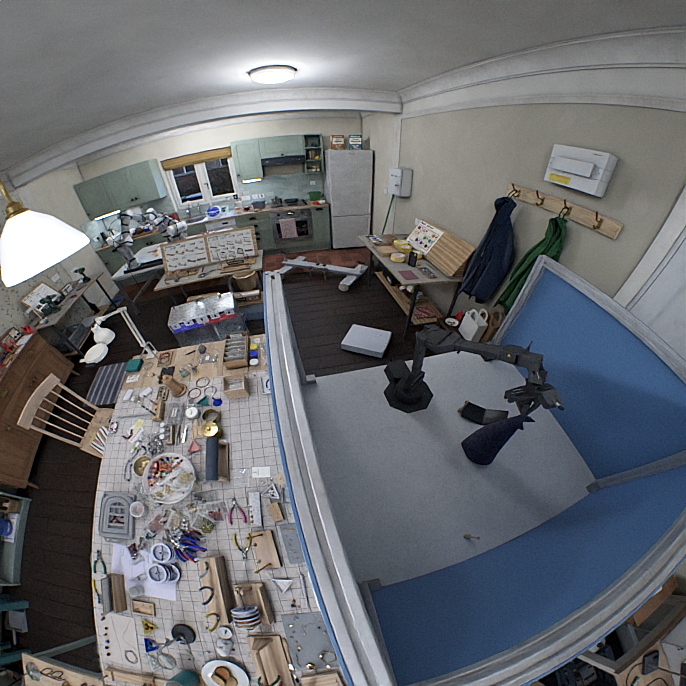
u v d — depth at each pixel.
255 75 0.933
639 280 0.668
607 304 0.624
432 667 0.128
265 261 3.767
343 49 0.702
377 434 0.975
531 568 0.345
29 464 1.091
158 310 2.896
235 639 0.358
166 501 0.686
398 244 2.302
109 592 0.365
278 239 3.619
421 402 1.071
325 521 0.248
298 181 3.379
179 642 0.280
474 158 1.324
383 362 2.205
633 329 0.541
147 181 2.491
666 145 0.318
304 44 0.626
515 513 0.678
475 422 0.983
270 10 0.311
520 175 1.063
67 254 0.359
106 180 2.227
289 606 0.476
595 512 0.469
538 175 0.953
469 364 1.234
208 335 1.779
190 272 2.075
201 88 1.044
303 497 0.271
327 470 0.865
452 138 1.405
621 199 0.612
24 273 0.296
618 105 0.367
